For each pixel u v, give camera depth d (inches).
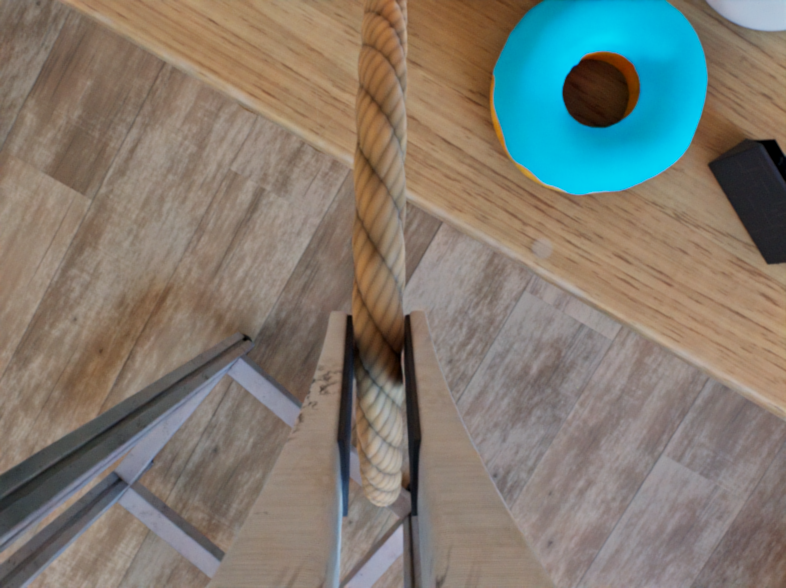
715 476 50.80
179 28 12.89
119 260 49.69
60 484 21.08
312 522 3.66
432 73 12.92
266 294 49.81
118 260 49.69
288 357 50.26
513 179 13.11
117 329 50.20
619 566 51.59
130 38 13.10
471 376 50.25
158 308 50.01
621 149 11.66
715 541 51.31
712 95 12.90
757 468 50.70
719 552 51.39
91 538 51.85
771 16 11.94
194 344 50.25
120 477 45.69
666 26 11.61
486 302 49.69
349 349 5.28
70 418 50.92
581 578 51.73
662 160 11.81
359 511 51.38
